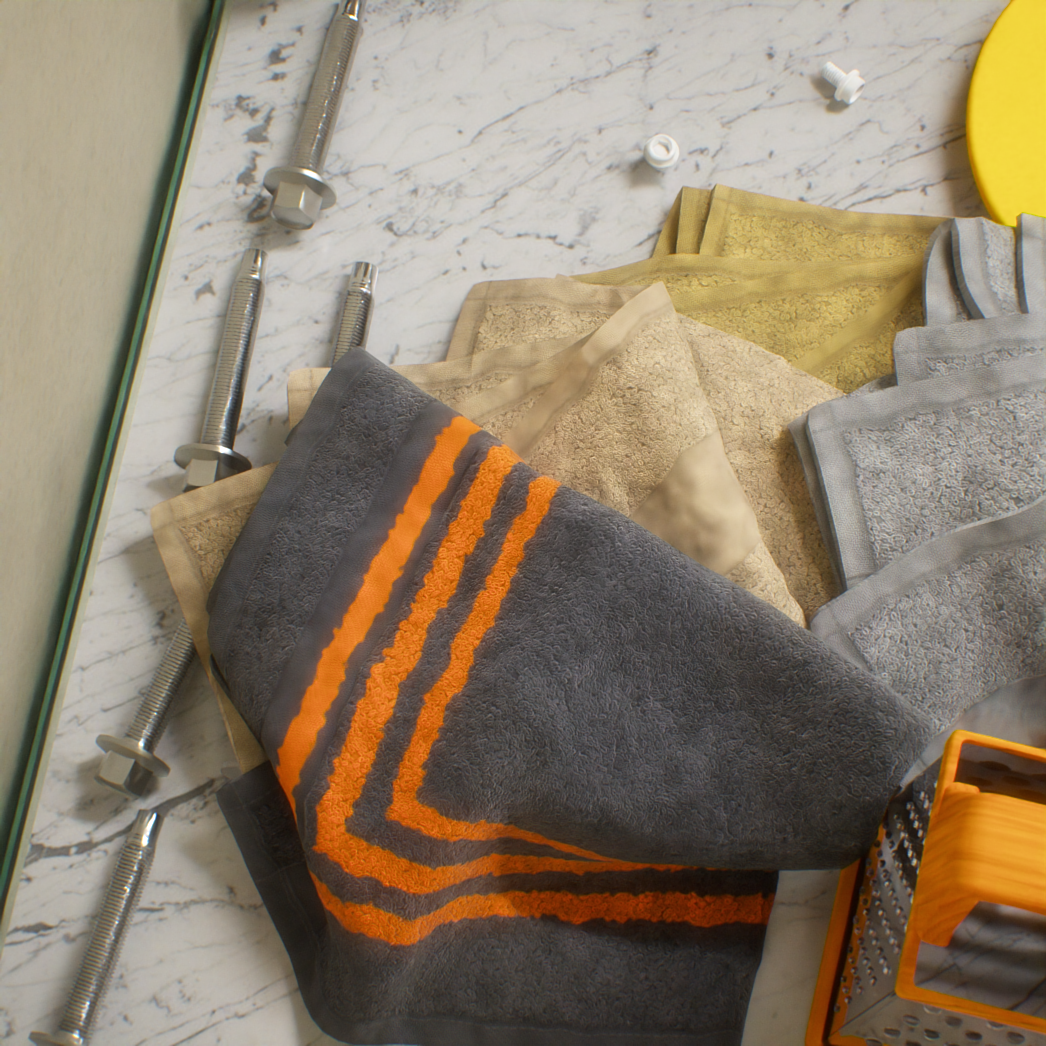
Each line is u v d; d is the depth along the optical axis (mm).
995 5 923
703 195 895
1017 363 811
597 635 783
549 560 791
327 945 826
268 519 822
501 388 851
